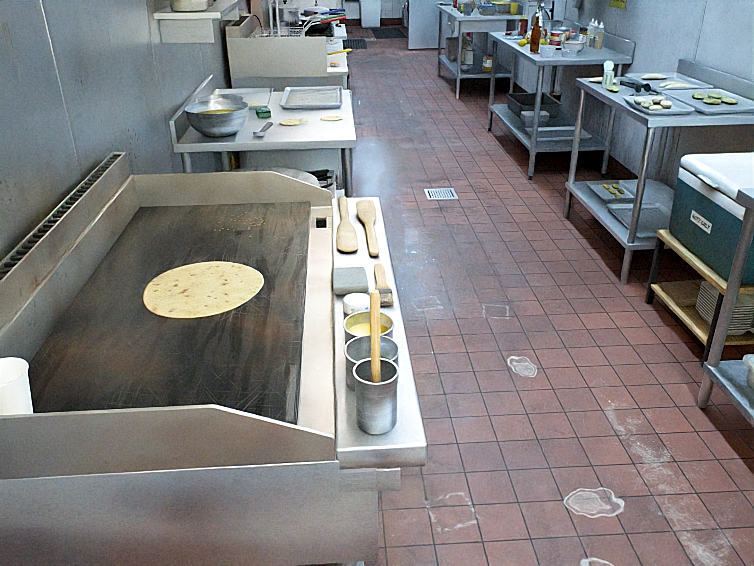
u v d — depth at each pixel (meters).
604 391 2.774
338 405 1.222
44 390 1.283
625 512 2.194
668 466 2.381
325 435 1.102
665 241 3.191
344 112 3.393
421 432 1.152
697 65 3.899
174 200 2.162
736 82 3.531
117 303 1.587
